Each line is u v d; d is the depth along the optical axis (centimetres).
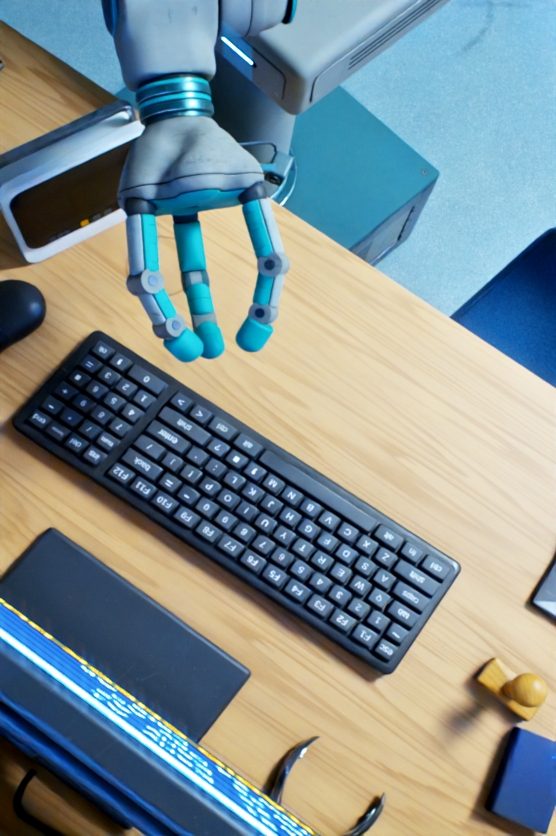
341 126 156.8
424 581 91.0
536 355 130.8
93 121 89.7
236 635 90.3
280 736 88.0
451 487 96.0
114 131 90.3
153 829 52.1
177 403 94.2
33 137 103.5
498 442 97.7
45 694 47.4
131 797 46.6
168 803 46.4
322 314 100.2
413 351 99.8
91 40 192.8
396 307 101.1
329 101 158.0
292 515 91.7
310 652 90.4
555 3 204.1
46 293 98.6
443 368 99.5
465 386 99.2
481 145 192.8
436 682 90.5
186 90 74.4
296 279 101.1
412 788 87.6
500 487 96.4
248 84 117.5
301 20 90.0
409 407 98.1
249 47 91.2
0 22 107.3
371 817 85.4
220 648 88.9
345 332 99.9
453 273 184.2
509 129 194.3
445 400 98.6
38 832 84.2
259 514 91.9
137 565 91.4
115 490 91.3
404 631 89.3
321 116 157.1
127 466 92.2
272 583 89.6
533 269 134.5
